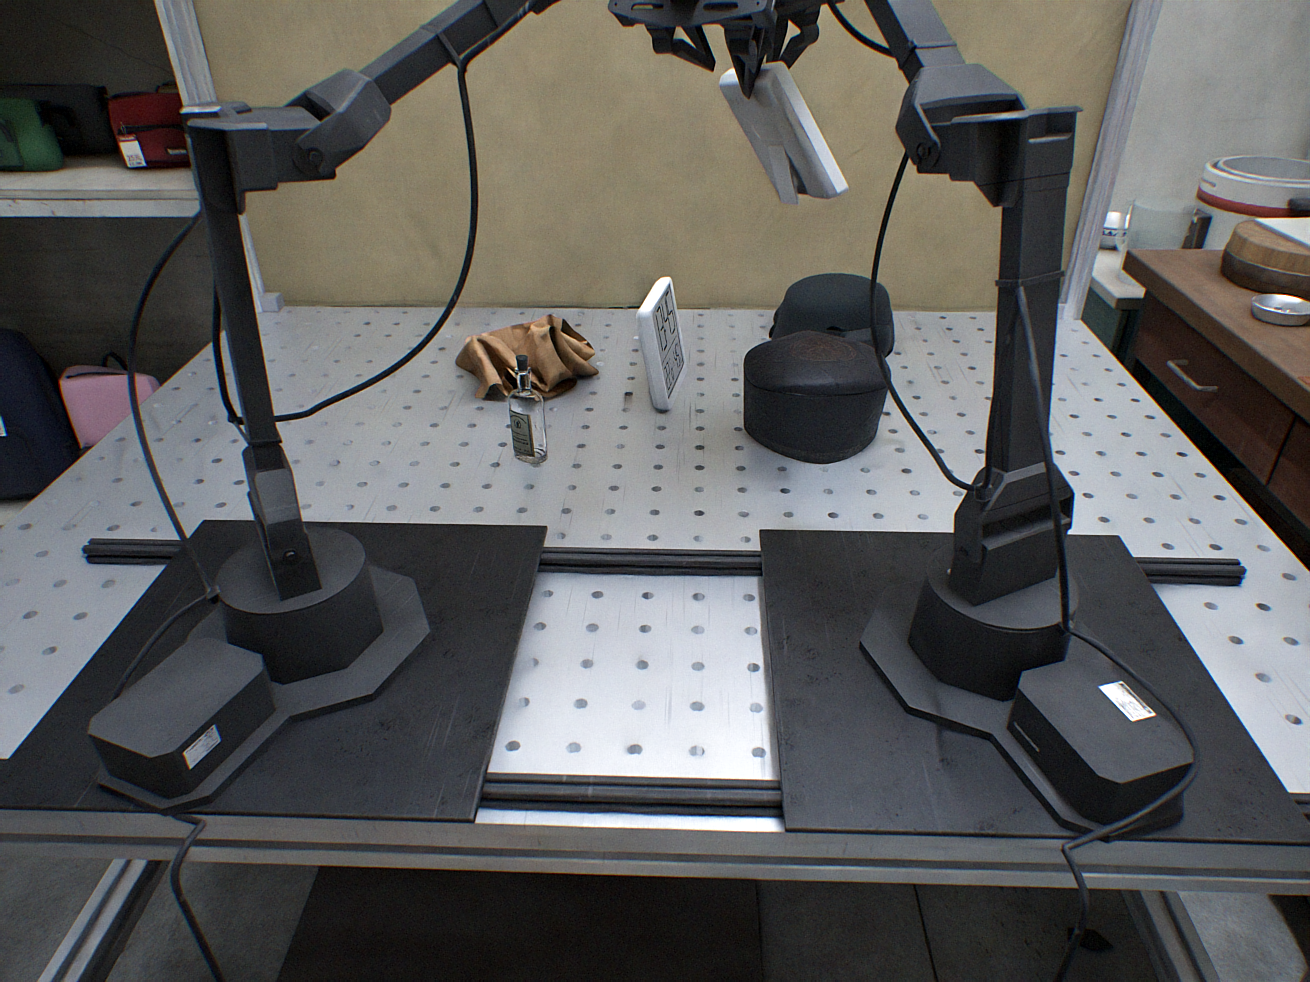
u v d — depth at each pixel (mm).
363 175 1488
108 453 1175
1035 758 699
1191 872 725
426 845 733
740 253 1537
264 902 1421
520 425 1120
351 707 763
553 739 768
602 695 811
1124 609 865
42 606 917
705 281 1563
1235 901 1417
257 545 818
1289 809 674
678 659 850
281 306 1591
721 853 725
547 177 1483
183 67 1372
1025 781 693
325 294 1596
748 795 694
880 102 1402
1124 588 892
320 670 780
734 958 1339
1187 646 822
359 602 788
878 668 792
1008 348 651
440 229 1530
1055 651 739
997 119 608
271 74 1407
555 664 845
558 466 1142
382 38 1377
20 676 833
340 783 697
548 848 730
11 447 2111
